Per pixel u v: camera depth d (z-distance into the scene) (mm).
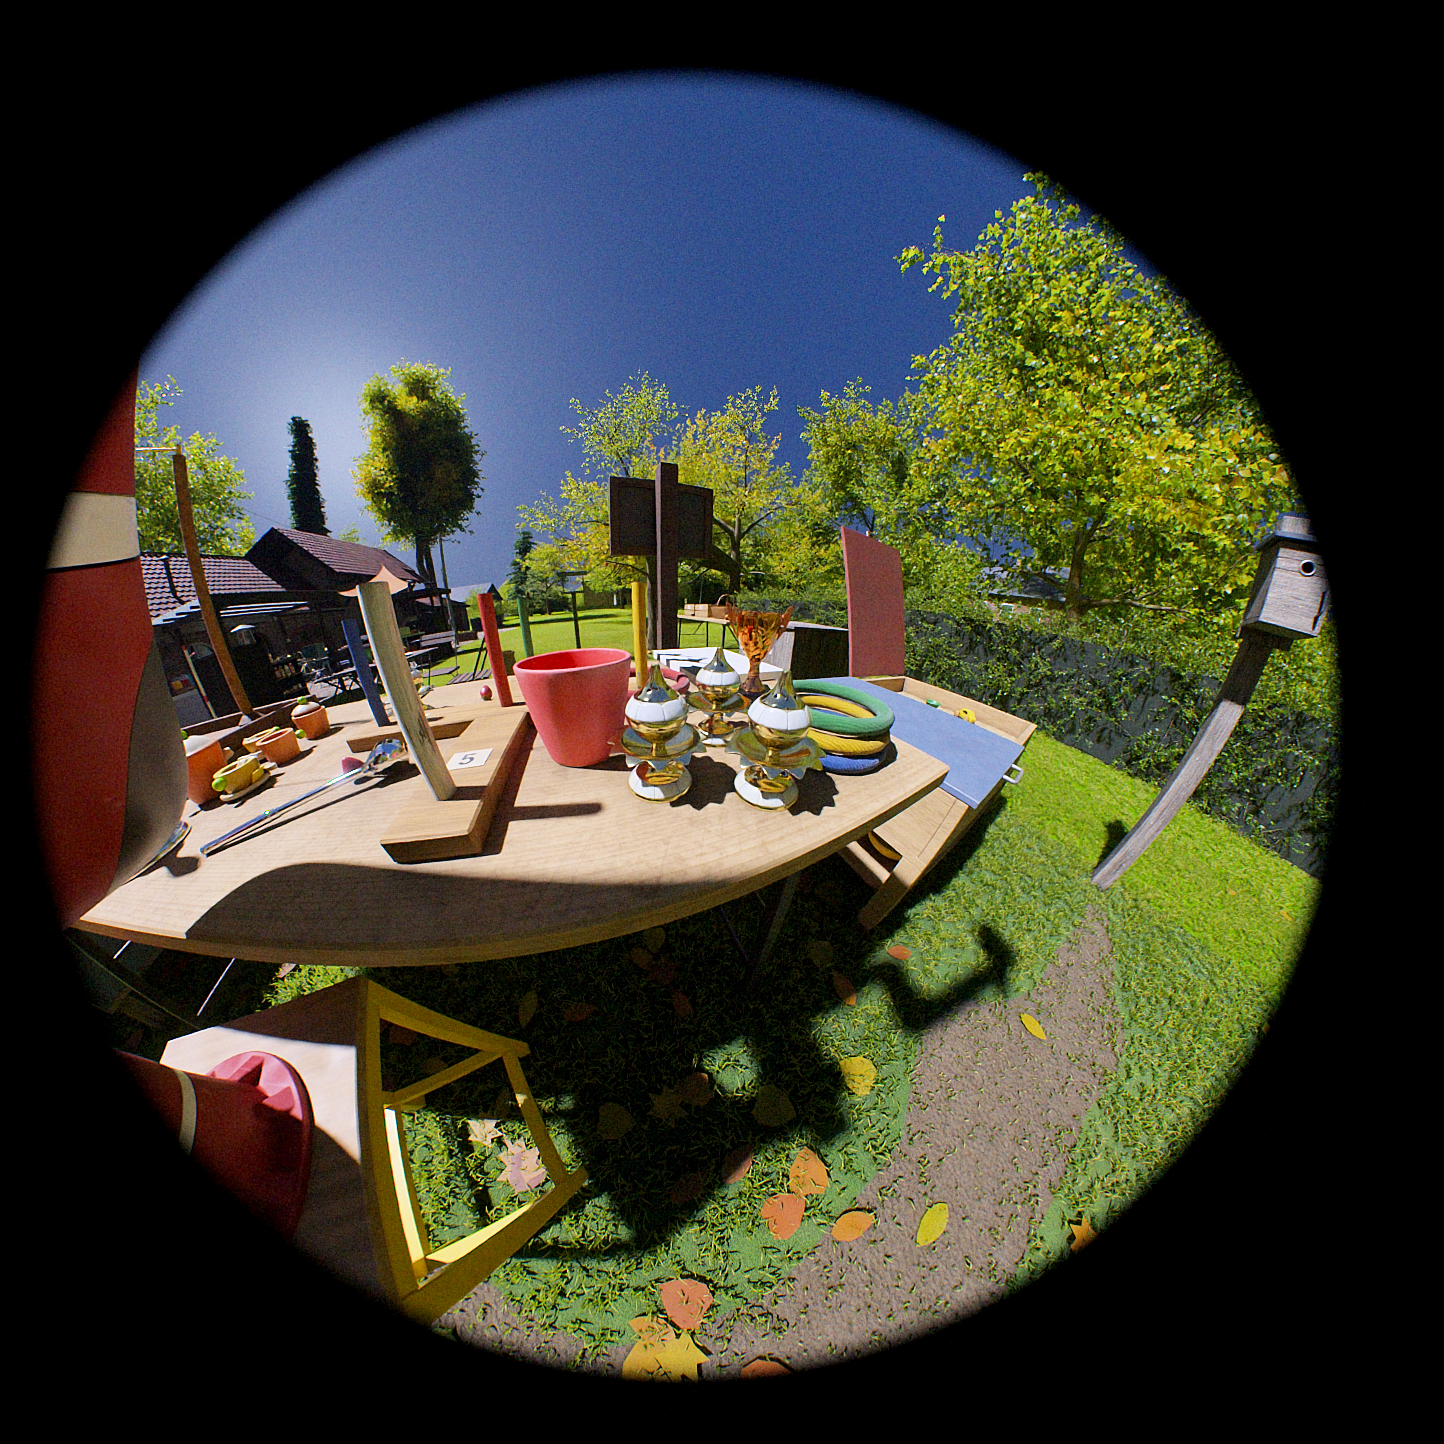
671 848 156
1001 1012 317
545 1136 187
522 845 149
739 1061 386
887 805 184
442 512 15116
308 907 72
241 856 72
